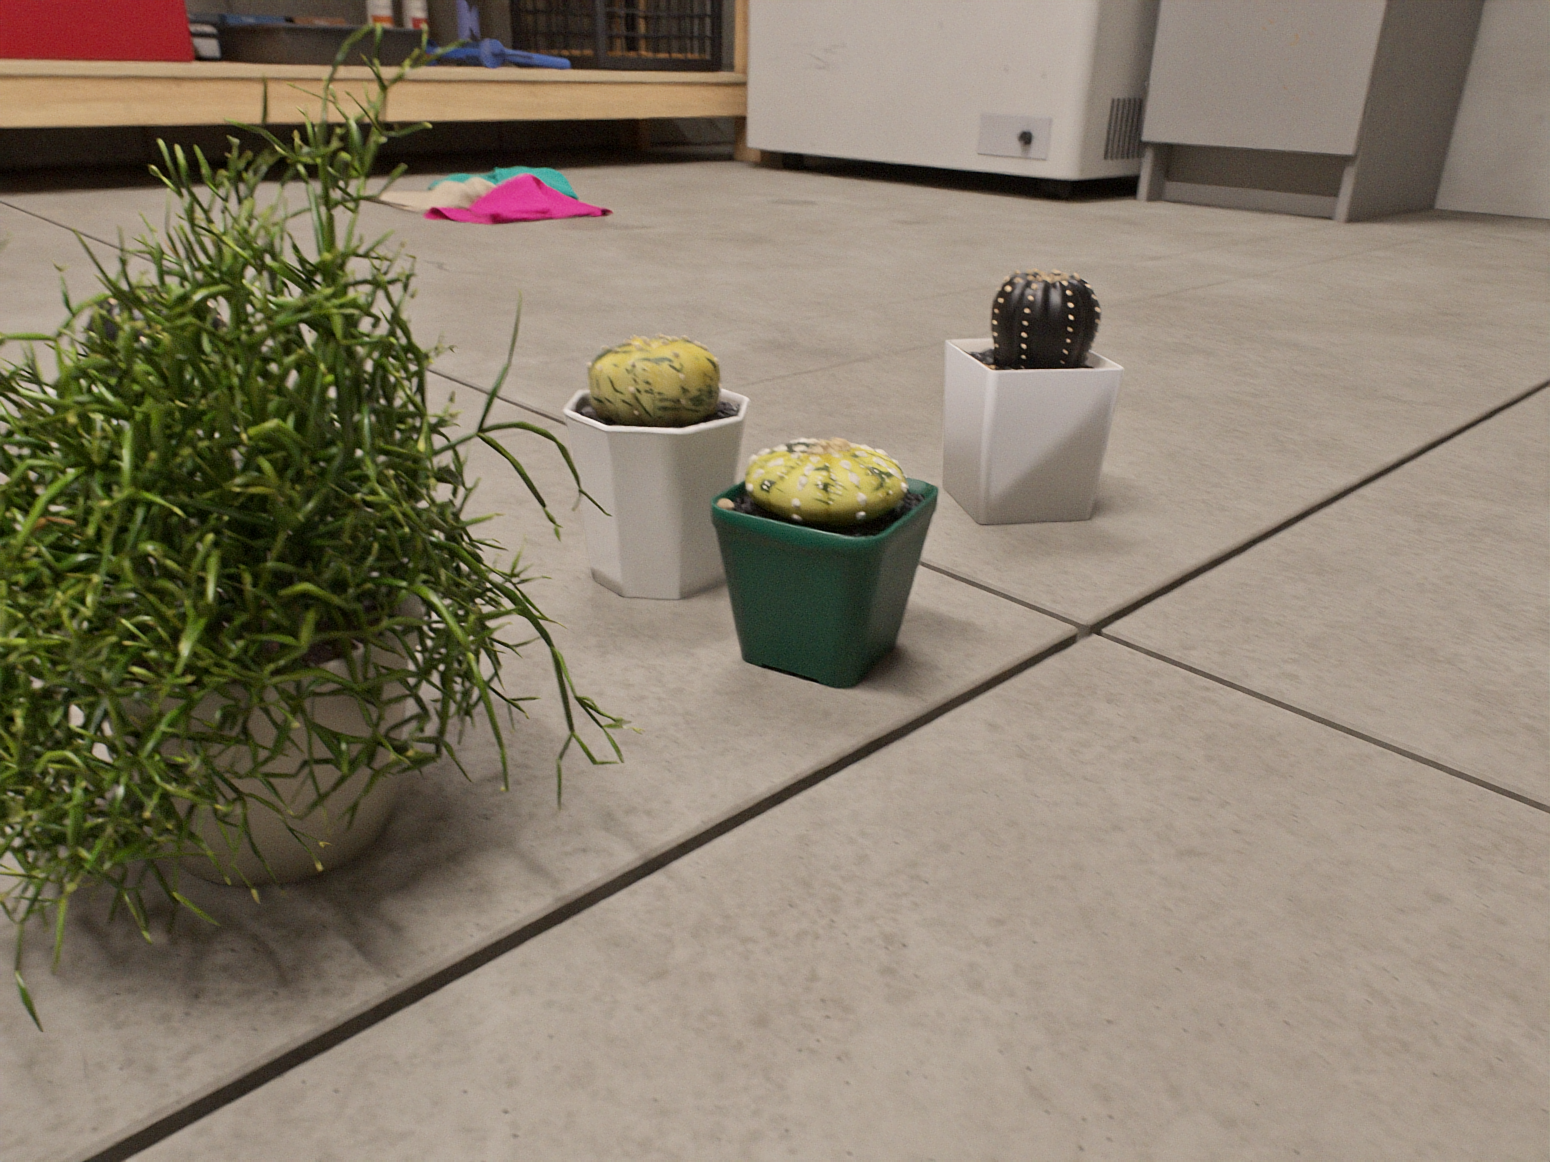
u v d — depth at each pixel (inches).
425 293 43.70
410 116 81.56
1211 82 74.81
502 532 21.94
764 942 11.88
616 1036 10.69
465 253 52.77
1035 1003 11.19
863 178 92.82
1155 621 19.05
